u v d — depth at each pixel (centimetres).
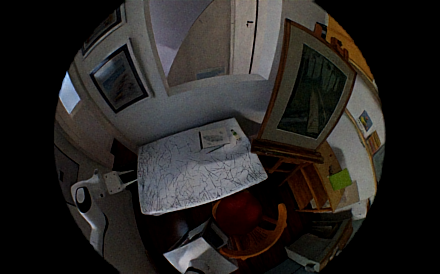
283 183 106.8
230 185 52.7
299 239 54.6
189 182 53.6
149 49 25.9
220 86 61.0
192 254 31.9
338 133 55.5
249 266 49.4
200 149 65.8
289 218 86.3
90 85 15.3
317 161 51.4
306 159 53.4
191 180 54.4
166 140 70.0
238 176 55.5
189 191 50.7
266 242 32.8
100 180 16.3
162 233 78.4
